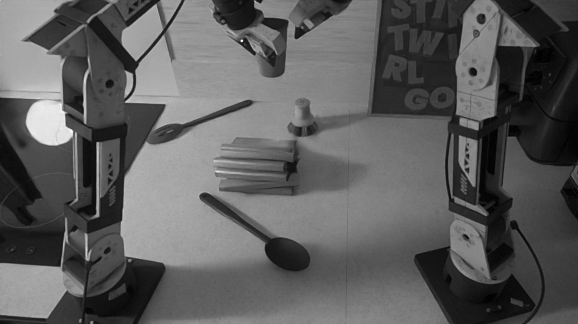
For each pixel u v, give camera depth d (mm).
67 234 644
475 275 650
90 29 489
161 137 1046
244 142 1017
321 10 674
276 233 827
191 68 1129
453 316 673
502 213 617
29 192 927
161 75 1159
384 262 770
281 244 799
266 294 729
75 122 563
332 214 859
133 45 1107
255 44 708
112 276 669
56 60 1164
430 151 994
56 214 877
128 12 518
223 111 1126
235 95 1172
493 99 507
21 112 1159
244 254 792
